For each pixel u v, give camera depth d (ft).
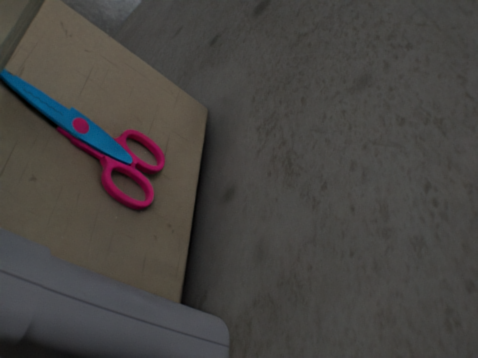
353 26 0.986
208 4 2.108
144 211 0.922
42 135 0.805
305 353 0.634
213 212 1.054
